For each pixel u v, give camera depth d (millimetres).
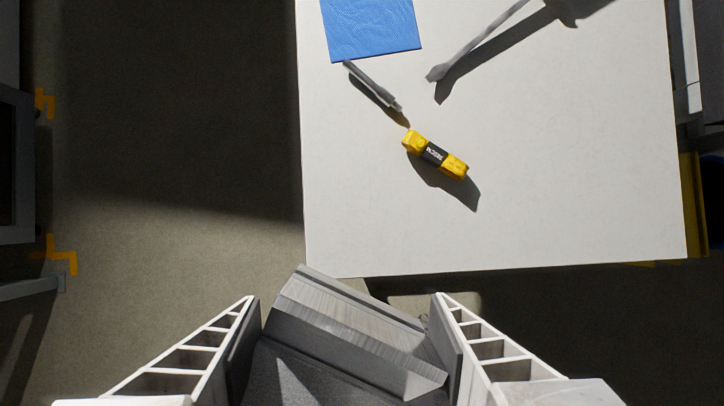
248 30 1193
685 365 1219
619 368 1205
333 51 442
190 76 1175
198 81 1175
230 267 1150
